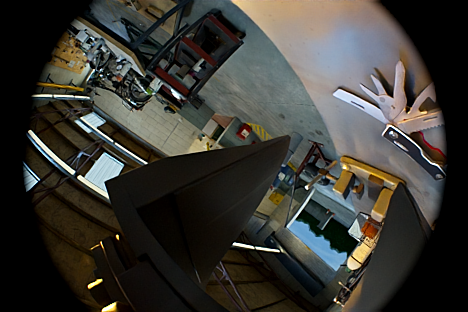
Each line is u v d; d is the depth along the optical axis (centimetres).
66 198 171.0
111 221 263.5
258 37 108.3
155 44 244.0
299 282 358.8
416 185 8.5
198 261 5.4
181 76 146.5
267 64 139.6
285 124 254.3
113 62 207.5
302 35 8.1
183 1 73.9
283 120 245.3
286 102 187.0
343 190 18.8
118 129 584.0
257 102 249.7
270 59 129.0
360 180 18.7
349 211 469.6
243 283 336.6
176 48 111.6
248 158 5.3
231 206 5.6
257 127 391.8
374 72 6.1
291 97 168.3
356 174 18.4
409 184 9.8
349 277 204.4
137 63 94.4
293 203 601.6
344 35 5.7
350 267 45.1
